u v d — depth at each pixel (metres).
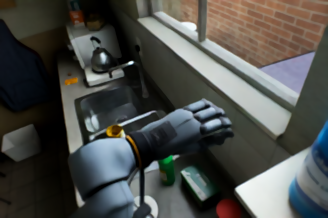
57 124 2.459
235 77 0.667
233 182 0.801
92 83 1.454
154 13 1.154
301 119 0.426
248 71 0.649
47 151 2.284
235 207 0.687
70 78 1.608
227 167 0.820
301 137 0.442
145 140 0.332
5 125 2.191
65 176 2.022
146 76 1.476
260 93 0.597
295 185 0.310
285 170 0.376
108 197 0.275
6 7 1.611
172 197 0.833
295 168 0.376
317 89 0.368
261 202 0.340
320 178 0.253
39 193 1.911
